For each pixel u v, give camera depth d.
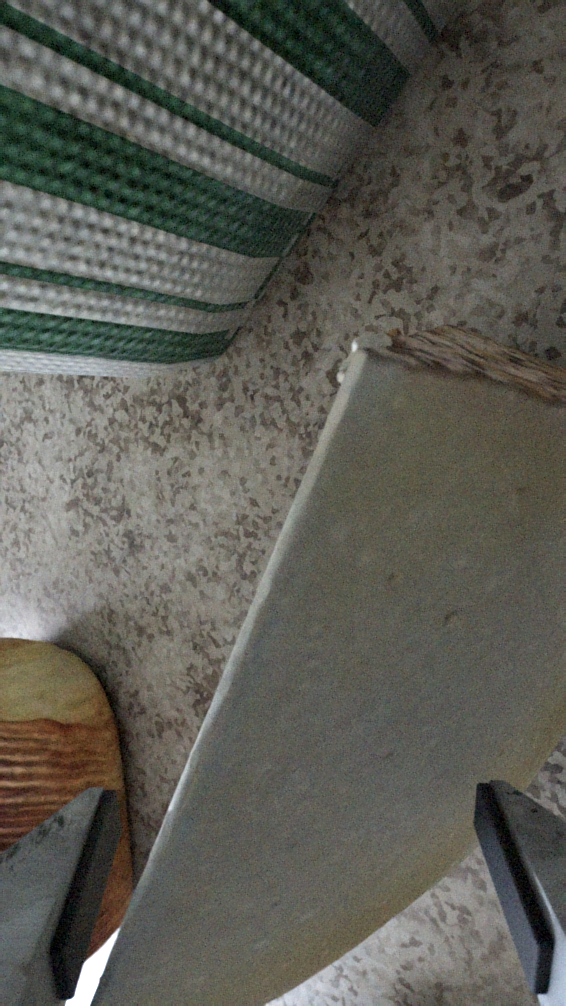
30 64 0.087
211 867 0.073
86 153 0.103
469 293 0.143
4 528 0.250
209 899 0.077
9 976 0.070
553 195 0.132
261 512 0.180
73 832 0.095
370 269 0.156
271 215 0.141
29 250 0.110
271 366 0.174
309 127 0.129
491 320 0.141
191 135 0.112
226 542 0.188
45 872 0.088
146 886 0.070
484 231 0.140
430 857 0.118
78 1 0.085
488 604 0.076
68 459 0.225
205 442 0.189
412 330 0.151
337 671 0.067
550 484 0.071
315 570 0.058
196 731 0.202
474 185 0.141
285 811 0.075
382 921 0.119
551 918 0.080
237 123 0.116
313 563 0.058
